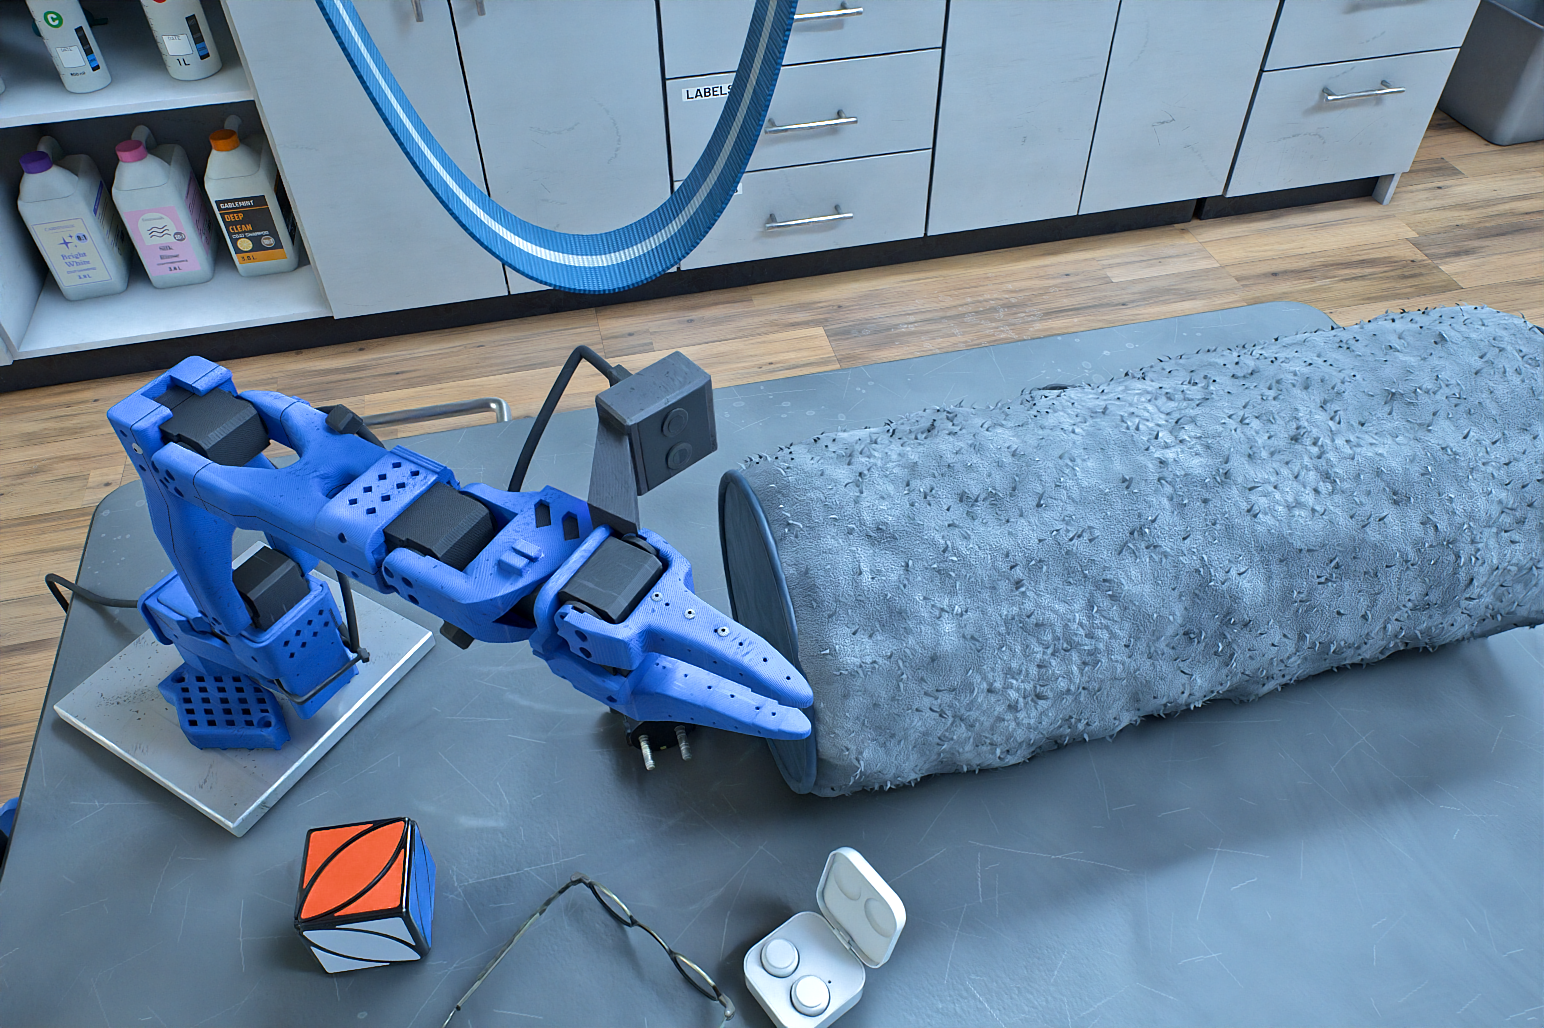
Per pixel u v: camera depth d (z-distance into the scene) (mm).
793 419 891
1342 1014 567
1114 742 680
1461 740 677
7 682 1672
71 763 681
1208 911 606
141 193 2043
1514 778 659
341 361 2198
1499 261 2375
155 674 709
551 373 2162
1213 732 684
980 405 900
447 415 925
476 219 468
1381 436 596
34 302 2140
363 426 502
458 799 660
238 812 641
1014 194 2263
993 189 2244
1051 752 676
